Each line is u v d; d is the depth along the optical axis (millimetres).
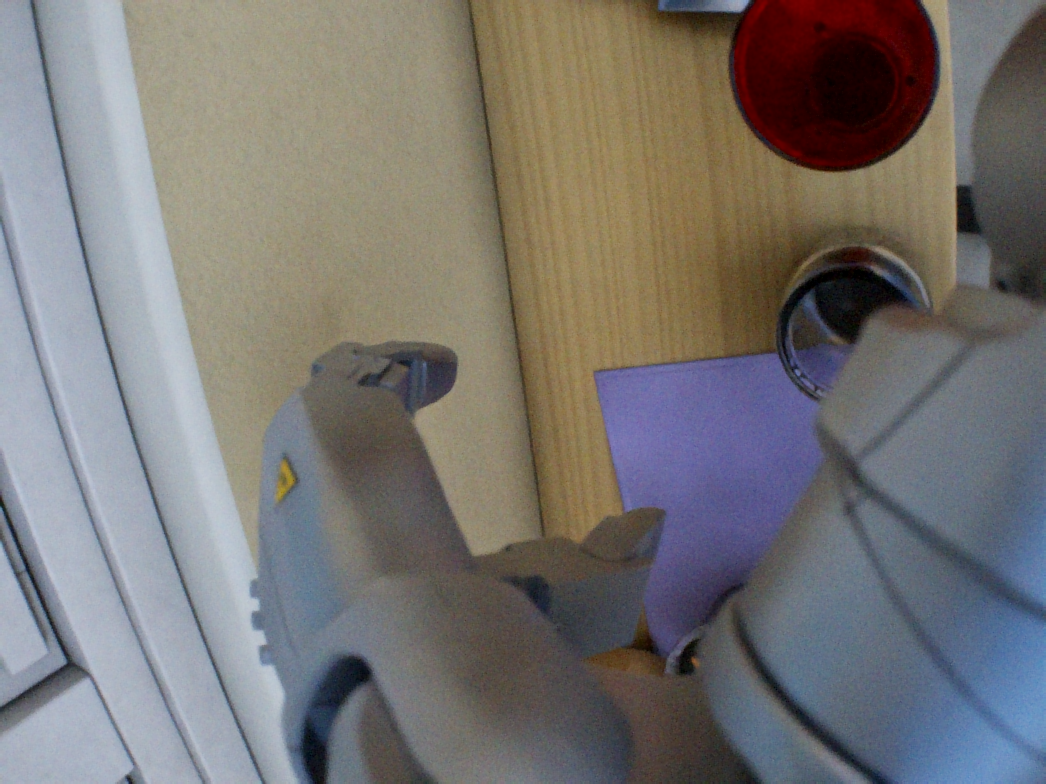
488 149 496
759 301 440
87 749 314
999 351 69
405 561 145
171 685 344
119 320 304
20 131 267
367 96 386
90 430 306
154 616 336
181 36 281
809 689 85
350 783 94
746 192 420
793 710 88
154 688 346
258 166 325
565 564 183
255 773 392
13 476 283
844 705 81
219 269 310
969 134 987
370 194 394
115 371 320
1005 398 68
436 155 445
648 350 489
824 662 85
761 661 95
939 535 72
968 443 71
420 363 259
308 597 145
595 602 182
